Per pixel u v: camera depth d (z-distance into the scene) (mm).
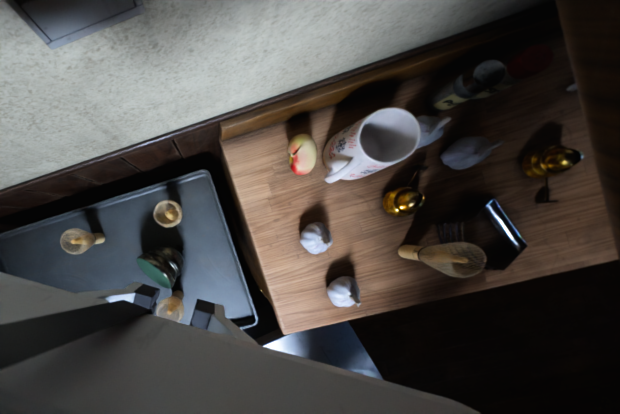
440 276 414
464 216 381
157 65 220
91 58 191
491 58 380
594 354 1168
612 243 386
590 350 1168
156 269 427
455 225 380
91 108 255
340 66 319
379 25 256
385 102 400
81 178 462
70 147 327
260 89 319
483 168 394
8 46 162
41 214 657
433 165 401
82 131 295
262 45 234
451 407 57
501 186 394
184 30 190
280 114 379
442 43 326
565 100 376
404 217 412
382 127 365
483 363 1220
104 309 57
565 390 1195
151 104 280
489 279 407
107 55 193
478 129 390
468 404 1244
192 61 228
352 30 251
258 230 437
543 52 310
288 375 54
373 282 426
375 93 400
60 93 220
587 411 1192
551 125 380
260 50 241
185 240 515
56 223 540
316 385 53
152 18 172
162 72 231
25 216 629
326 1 202
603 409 1185
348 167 342
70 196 563
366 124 372
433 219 408
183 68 234
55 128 273
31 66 183
